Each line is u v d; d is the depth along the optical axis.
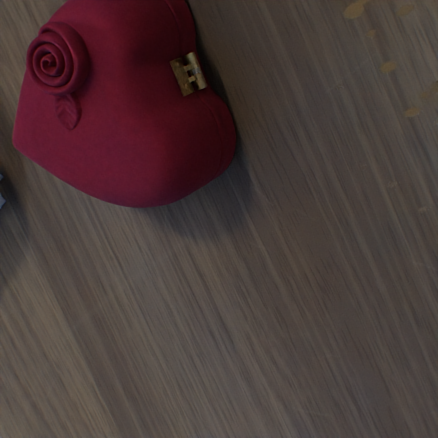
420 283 0.303
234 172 0.320
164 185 0.292
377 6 0.281
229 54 0.308
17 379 0.397
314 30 0.292
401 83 0.285
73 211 0.356
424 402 0.315
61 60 0.283
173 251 0.342
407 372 0.315
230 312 0.339
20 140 0.308
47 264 0.370
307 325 0.326
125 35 0.283
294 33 0.296
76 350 0.377
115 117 0.288
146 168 0.289
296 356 0.332
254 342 0.338
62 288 0.371
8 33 0.344
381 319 0.313
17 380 0.397
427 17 0.276
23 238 0.372
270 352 0.336
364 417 0.327
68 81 0.286
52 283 0.372
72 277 0.367
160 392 0.365
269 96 0.306
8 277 0.382
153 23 0.290
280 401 0.341
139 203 0.298
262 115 0.309
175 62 0.298
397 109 0.288
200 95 0.305
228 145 0.311
